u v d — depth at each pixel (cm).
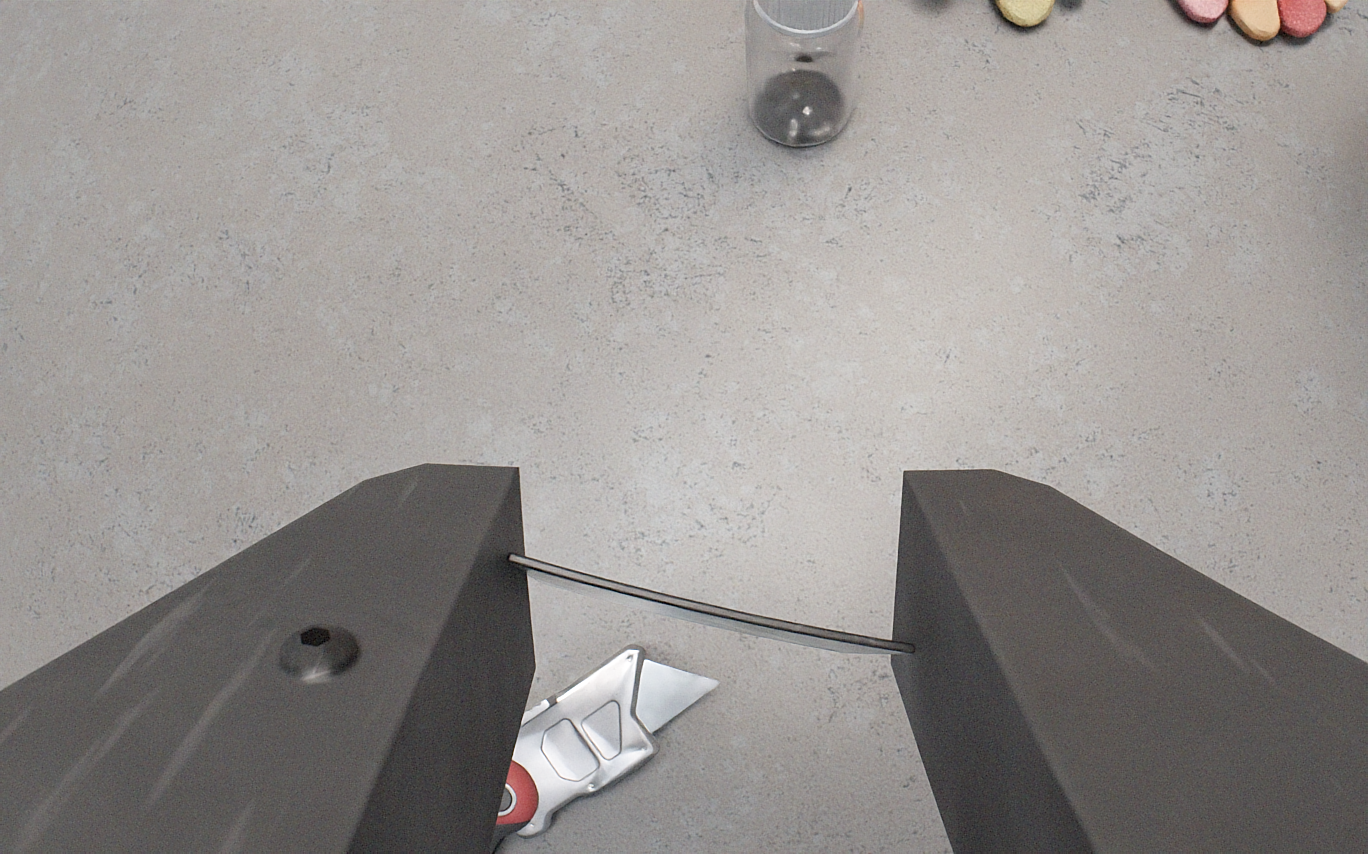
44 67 27.8
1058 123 33.4
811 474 25.9
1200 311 30.4
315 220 27.1
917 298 29.2
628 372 26.6
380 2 31.7
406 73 30.4
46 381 22.3
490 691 6.4
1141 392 28.6
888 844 20.9
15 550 19.4
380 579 5.8
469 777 5.5
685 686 21.5
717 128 31.2
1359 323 31.0
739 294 28.4
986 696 5.9
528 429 25.2
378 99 29.7
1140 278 30.7
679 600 7.6
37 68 27.7
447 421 24.8
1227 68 36.0
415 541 6.4
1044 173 32.2
